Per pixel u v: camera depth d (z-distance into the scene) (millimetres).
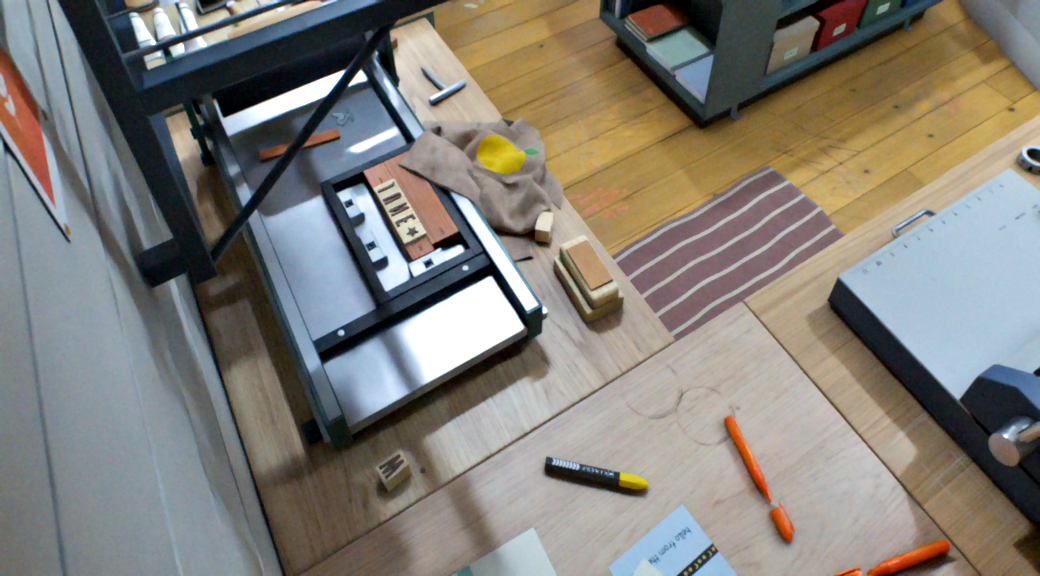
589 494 794
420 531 772
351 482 848
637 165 2421
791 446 823
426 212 1004
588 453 822
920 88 2642
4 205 330
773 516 769
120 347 450
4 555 206
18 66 470
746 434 833
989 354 831
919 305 873
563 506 786
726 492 793
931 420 840
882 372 878
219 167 1077
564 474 808
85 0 476
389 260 975
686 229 2237
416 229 978
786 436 831
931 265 909
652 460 816
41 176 411
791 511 779
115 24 880
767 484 797
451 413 900
